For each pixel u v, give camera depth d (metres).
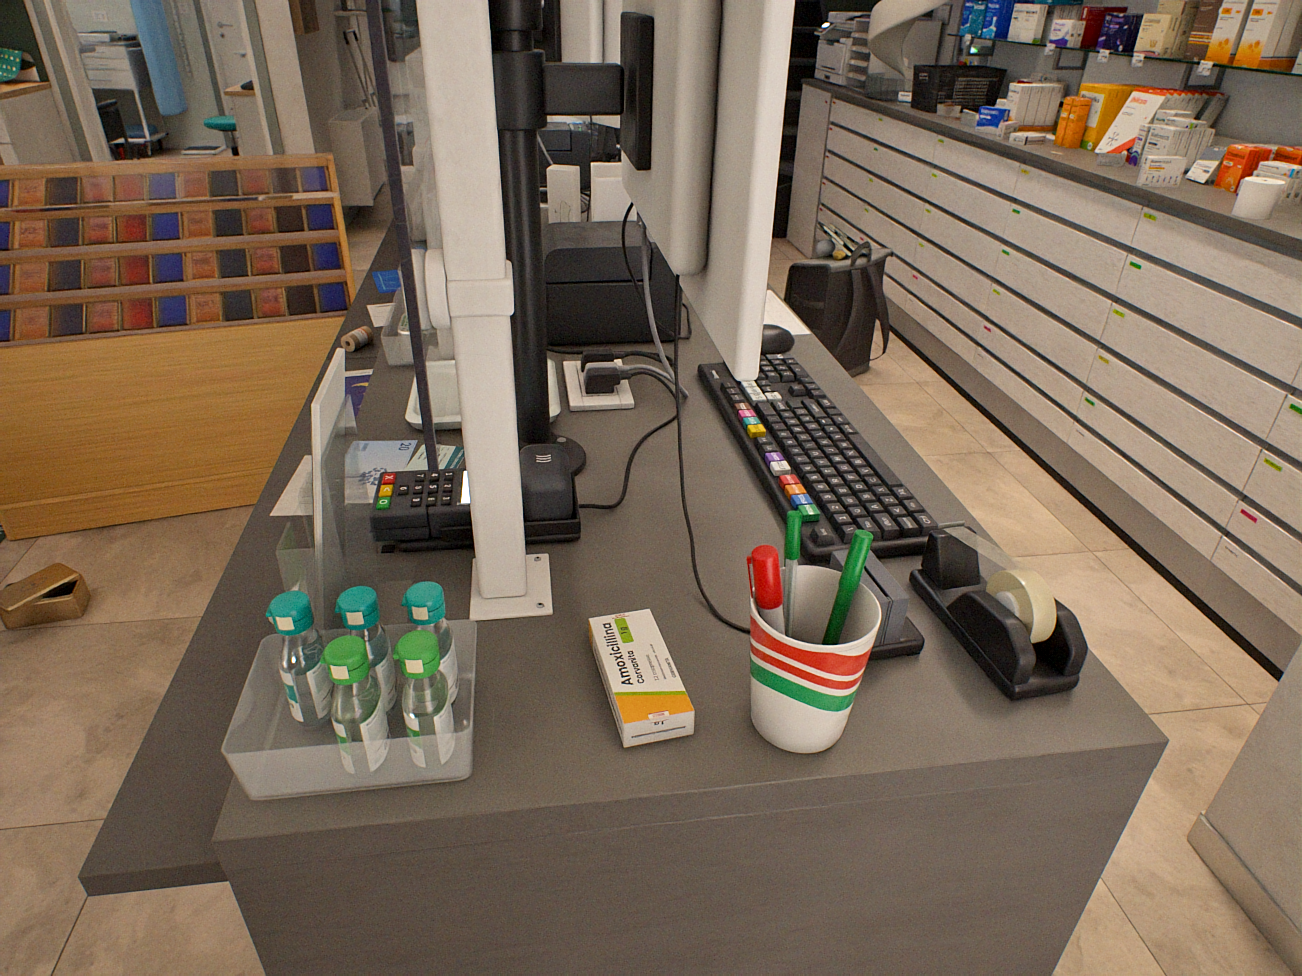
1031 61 3.467
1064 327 2.619
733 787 0.545
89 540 2.365
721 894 0.605
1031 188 2.744
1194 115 2.533
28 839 1.544
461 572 0.736
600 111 0.720
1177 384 2.175
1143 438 2.307
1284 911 1.387
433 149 0.513
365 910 0.558
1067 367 2.614
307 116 4.594
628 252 1.138
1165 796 1.666
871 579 0.634
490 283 0.555
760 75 0.488
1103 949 1.397
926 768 0.562
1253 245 1.925
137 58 7.165
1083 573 2.303
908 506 0.792
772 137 0.505
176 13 7.259
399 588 0.715
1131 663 1.996
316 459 0.561
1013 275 2.873
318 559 0.602
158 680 1.898
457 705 0.600
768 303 1.374
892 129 3.727
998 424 3.051
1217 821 1.516
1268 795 1.405
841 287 3.102
